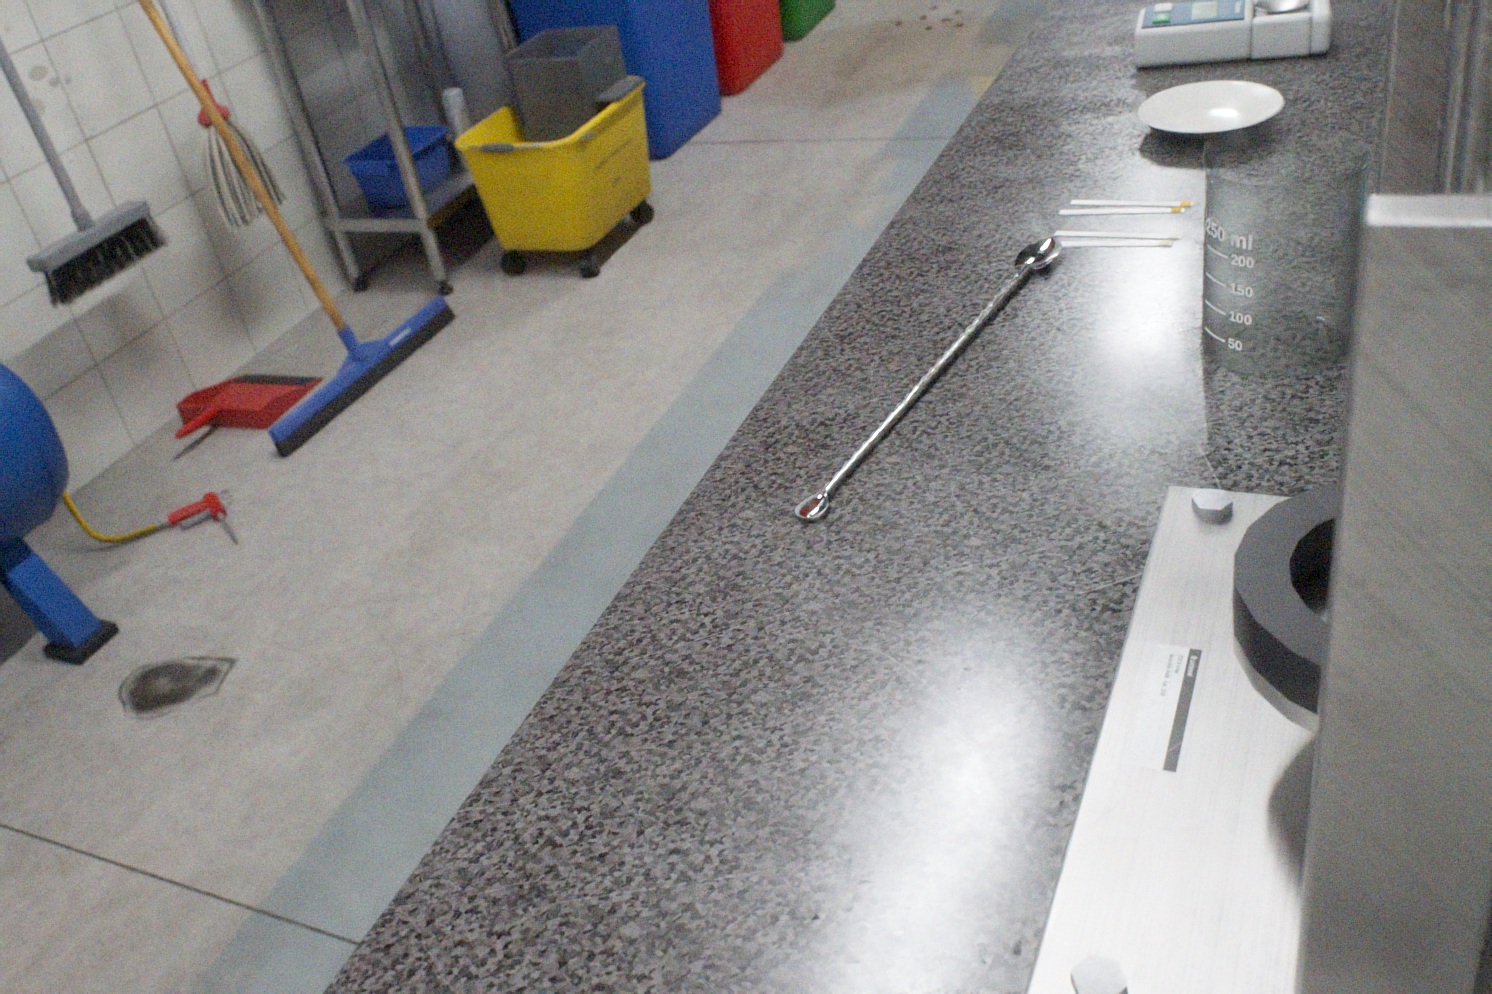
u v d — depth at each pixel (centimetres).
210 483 266.9
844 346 72.7
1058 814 43.4
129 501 267.0
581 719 51.6
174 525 254.9
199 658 217.4
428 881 46.1
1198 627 47.9
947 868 42.4
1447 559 25.7
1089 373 65.6
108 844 184.7
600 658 54.4
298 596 227.1
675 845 45.4
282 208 319.0
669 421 253.0
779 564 57.4
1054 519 56.4
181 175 291.5
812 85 408.2
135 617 231.3
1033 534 55.9
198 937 167.4
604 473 241.8
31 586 220.4
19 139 256.4
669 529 61.2
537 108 319.3
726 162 365.6
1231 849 39.8
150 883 176.9
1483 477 24.5
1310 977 33.6
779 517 60.4
